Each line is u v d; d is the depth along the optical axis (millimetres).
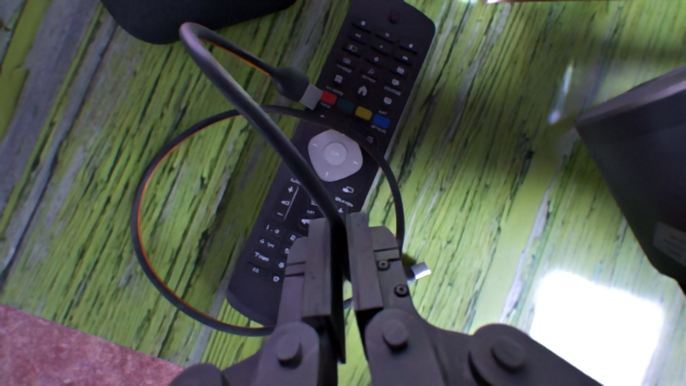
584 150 193
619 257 193
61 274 169
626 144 74
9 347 169
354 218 88
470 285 186
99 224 171
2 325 169
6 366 168
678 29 199
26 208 169
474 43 189
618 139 75
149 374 174
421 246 184
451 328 184
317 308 64
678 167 66
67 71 172
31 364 169
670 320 194
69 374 171
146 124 174
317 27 182
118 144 173
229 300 158
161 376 174
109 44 174
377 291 65
